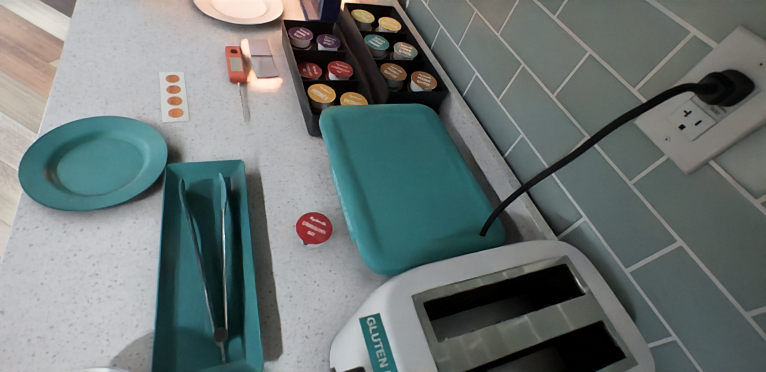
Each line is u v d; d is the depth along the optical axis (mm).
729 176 347
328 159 628
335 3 852
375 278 509
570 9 482
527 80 557
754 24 321
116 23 718
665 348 410
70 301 403
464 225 479
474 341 290
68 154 509
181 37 740
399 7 850
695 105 360
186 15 792
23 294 396
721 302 360
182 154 561
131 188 488
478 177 623
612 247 457
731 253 349
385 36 769
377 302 302
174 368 382
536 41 536
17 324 378
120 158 525
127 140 546
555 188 527
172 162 548
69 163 501
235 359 401
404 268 415
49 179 472
